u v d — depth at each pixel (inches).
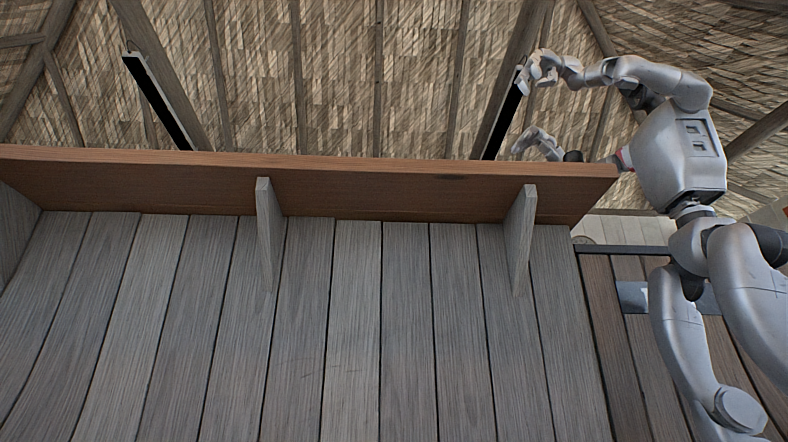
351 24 152.87
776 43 133.55
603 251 53.77
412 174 43.65
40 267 47.44
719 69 144.19
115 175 44.48
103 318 45.15
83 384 42.22
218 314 45.76
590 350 45.49
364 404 42.28
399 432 41.27
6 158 42.38
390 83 162.80
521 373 44.19
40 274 47.09
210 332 44.88
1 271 45.93
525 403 42.91
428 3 150.39
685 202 43.96
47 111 166.67
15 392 41.90
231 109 166.78
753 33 133.98
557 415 42.50
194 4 149.06
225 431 40.84
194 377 42.86
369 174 43.72
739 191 166.54
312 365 43.74
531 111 164.22
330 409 41.97
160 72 117.94
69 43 155.64
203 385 42.55
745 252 35.86
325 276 48.06
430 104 166.56
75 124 165.35
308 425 41.28
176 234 49.77
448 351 44.85
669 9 138.61
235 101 165.47
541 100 166.35
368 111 168.13
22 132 170.44
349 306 46.60
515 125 171.17
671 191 44.83
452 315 46.58
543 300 47.78
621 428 45.04
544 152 57.26
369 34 154.50
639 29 147.70
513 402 42.91
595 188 45.74
